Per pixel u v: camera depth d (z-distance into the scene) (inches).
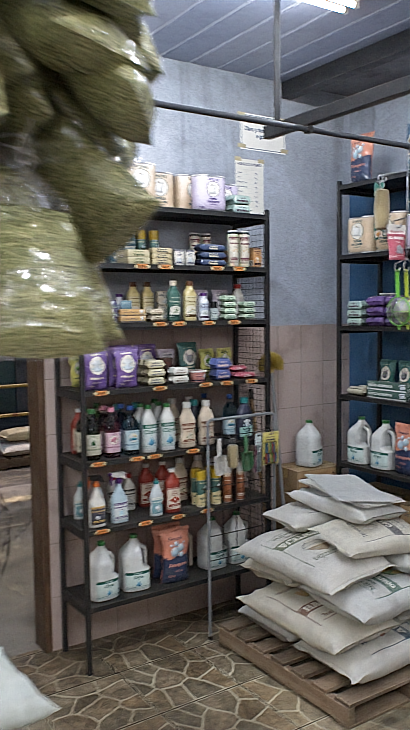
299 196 185.21
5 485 303.00
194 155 166.90
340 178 192.74
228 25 143.34
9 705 55.82
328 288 192.74
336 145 191.22
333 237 192.63
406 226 124.33
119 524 146.51
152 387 147.96
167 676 143.36
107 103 32.40
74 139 34.93
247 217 158.78
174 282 150.89
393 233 120.30
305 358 189.49
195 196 153.82
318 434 181.80
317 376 192.24
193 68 165.35
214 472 159.90
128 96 31.66
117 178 34.93
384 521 143.71
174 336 166.66
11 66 32.32
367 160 169.84
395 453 167.19
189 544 166.56
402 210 180.05
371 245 170.46
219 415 175.13
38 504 152.36
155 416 154.50
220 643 156.93
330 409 195.62
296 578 137.56
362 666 129.16
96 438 142.81
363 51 156.38
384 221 120.74
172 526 160.04
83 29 29.16
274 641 148.04
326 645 129.76
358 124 190.81
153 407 159.66
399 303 125.42
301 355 188.65
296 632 136.92
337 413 180.22
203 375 156.64
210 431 158.33
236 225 171.36
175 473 163.27
